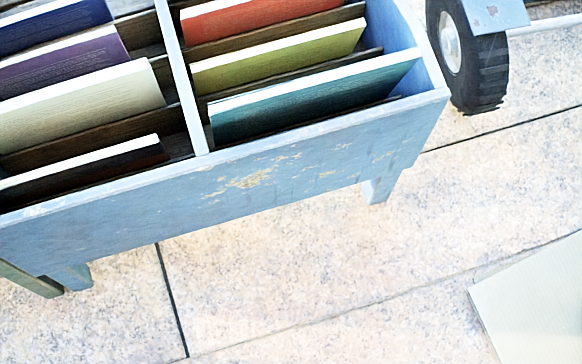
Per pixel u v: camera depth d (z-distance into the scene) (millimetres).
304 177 981
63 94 797
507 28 1139
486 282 1278
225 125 861
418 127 923
